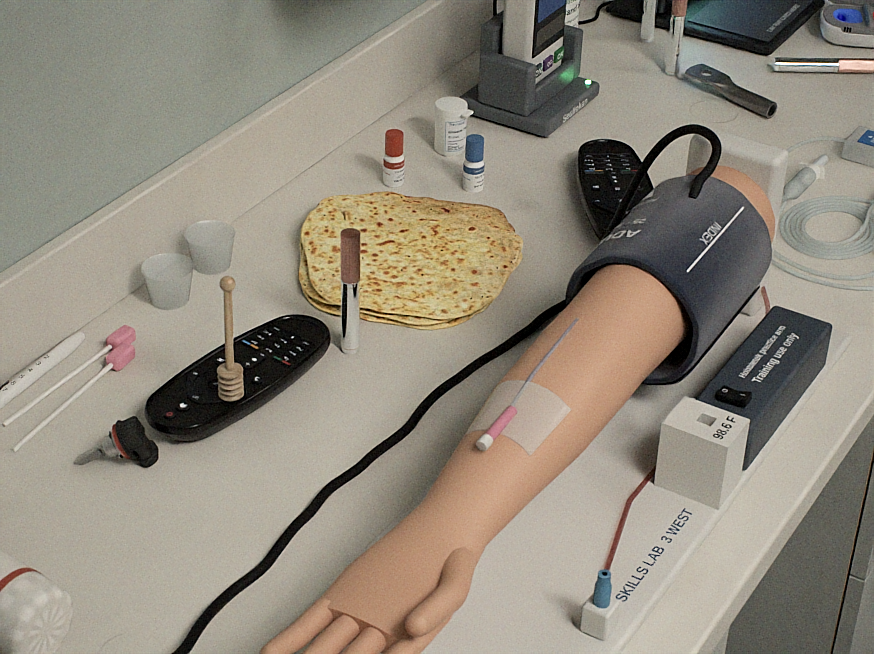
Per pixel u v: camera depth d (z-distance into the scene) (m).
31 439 1.367
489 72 1.793
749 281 1.387
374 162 1.750
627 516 1.287
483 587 1.219
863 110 1.875
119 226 1.493
